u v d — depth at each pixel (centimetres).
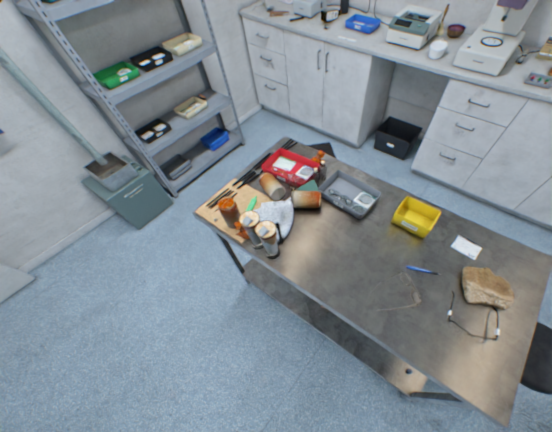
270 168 125.9
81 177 196.5
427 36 181.5
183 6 191.0
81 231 215.6
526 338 82.9
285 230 103.1
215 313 181.0
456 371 78.3
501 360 79.7
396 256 99.5
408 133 260.9
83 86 167.5
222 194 117.4
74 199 200.3
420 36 176.7
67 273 200.1
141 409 152.1
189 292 189.6
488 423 144.8
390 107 269.0
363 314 88.1
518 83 157.9
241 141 269.6
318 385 156.3
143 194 205.9
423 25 174.8
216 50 198.7
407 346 82.4
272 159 126.3
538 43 178.4
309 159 122.7
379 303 90.0
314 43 208.9
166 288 191.7
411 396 134.5
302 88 247.5
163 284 193.4
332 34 201.1
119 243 213.5
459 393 75.3
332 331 153.4
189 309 182.9
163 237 215.7
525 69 165.6
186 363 164.4
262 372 160.7
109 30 169.1
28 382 161.6
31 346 172.6
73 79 164.0
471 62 164.1
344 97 227.5
